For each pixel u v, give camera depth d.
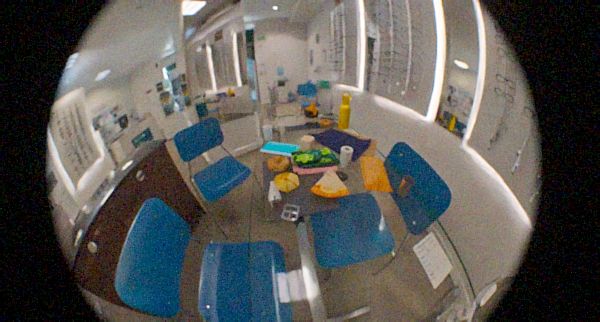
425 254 0.217
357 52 1.437
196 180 0.931
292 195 0.434
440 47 0.411
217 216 1.183
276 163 0.526
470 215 0.418
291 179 0.453
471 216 0.407
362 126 1.963
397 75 0.957
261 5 2.055
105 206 0.241
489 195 0.268
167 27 1.405
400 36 0.690
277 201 0.404
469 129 0.430
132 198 0.446
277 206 0.401
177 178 0.860
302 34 3.464
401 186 0.385
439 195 0.318
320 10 2.035
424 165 0.417
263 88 4.504
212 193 0.828
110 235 0.226
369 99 1.642
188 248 0.876
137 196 0.487
